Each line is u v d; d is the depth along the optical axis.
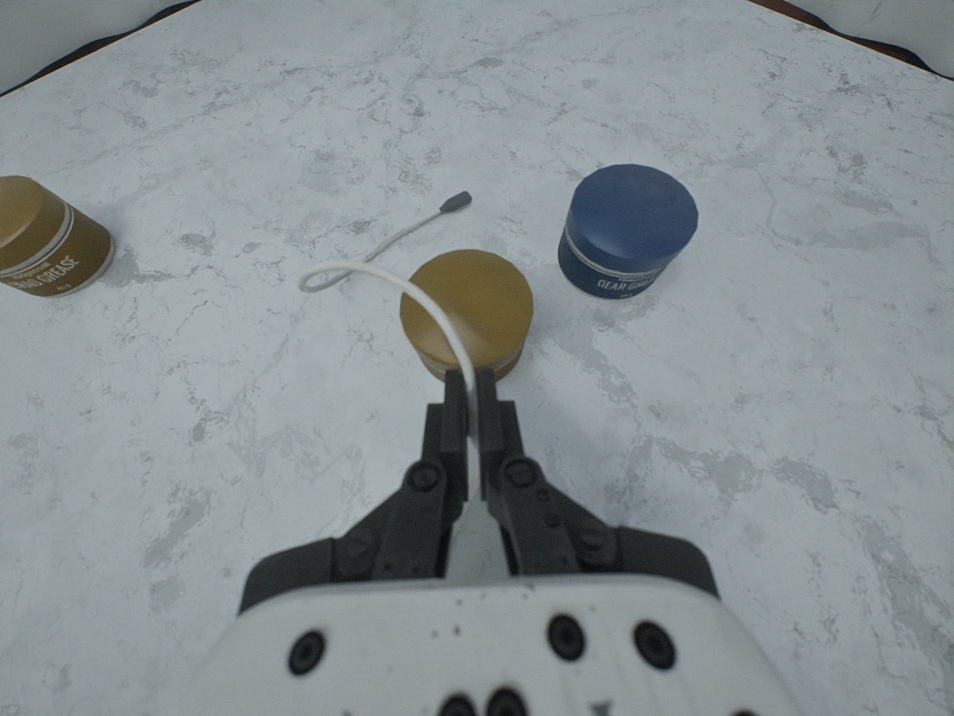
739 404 0.174
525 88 0.270
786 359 0.181
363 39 0.305
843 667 0.135
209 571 0.159
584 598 0.060
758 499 0.158
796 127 0.240
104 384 0.196
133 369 0.199
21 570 0.163
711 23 0.288
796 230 0.210
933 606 0.141
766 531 0.153
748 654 0.053
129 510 0.171
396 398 0.184
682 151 0.238
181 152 0.264
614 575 0.066
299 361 0.195
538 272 0.208
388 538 0.076
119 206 0.247
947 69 0.248
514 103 0.264
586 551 0.077
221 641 0.057
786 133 0.239
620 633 0.055
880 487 0.157
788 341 0.184
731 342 0.186
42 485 0.177
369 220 0.230
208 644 0.149
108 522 0.169
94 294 0.220
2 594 0.160
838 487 0.158
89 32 0.322
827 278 0.197
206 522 0.167
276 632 0.057
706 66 0.268
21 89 0.305
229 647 0.056
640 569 0.076
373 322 0.202
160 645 0.150
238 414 0.186
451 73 0.282
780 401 0.173
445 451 0.092
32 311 0.217
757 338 0.186
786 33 0.278
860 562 0.147
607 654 0.052
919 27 0.253
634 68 0.272
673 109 0.253
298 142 0.261
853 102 0.246
